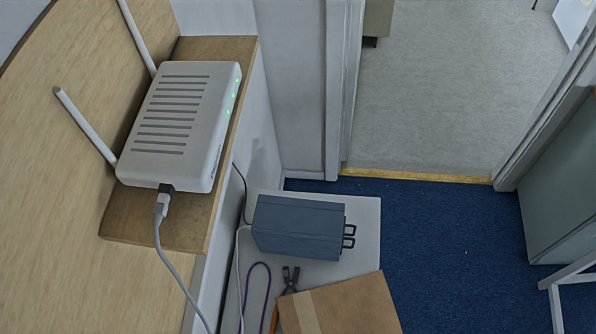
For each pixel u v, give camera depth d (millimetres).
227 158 458
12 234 266
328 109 1463
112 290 430
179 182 399
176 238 395
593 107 1150
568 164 1314
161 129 432
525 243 1702
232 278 986
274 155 1680
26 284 280
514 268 1638
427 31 2578
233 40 566
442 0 2796
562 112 1287
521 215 1785
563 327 1453
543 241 1459
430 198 1871
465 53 2445
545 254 1434
